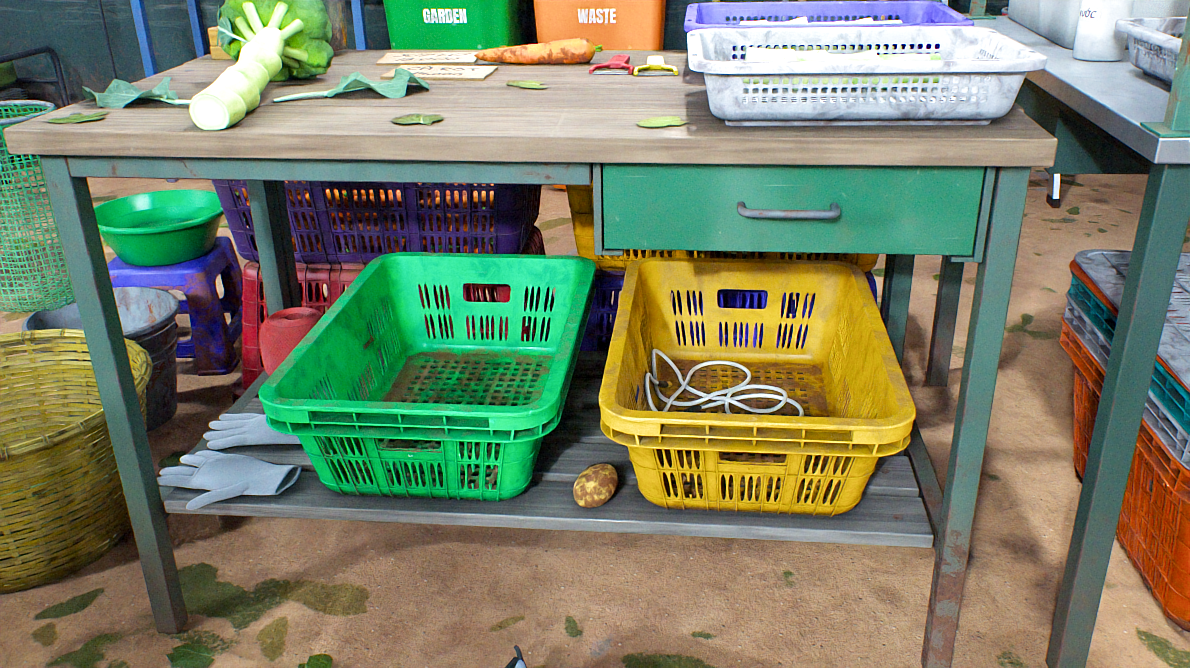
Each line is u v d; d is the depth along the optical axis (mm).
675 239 1248
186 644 1571
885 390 1416
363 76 1438
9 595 1691
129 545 1809
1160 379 1506
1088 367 1764
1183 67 1113
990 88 1153
